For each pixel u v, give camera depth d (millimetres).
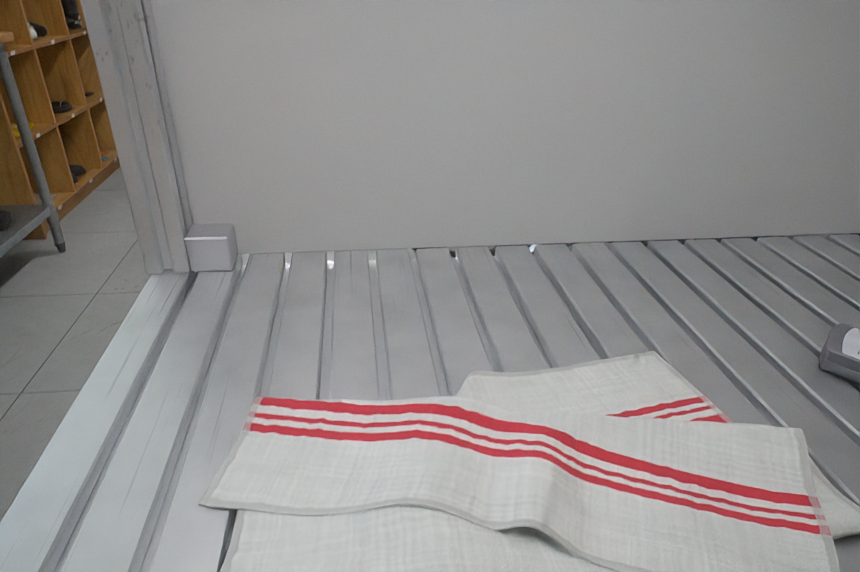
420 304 526
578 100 570
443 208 608
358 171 578
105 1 458
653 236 654
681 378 435
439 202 604
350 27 515
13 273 2452
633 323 511
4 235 2256
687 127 596
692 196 635
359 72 534
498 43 535
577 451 358
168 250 562
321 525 310
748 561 298
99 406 398
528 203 616
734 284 577
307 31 512
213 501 329
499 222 623
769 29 558
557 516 308
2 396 1776
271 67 523
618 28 542
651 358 456
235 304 518
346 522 307
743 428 368
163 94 511
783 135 613
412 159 579
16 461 1552
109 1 458
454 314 510
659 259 632
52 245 2692
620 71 561
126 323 488
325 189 583
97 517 320
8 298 2275
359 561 283
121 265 2534
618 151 600
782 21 556
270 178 571
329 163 571
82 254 2618
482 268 588
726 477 348
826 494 339
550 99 566
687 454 360
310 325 491
